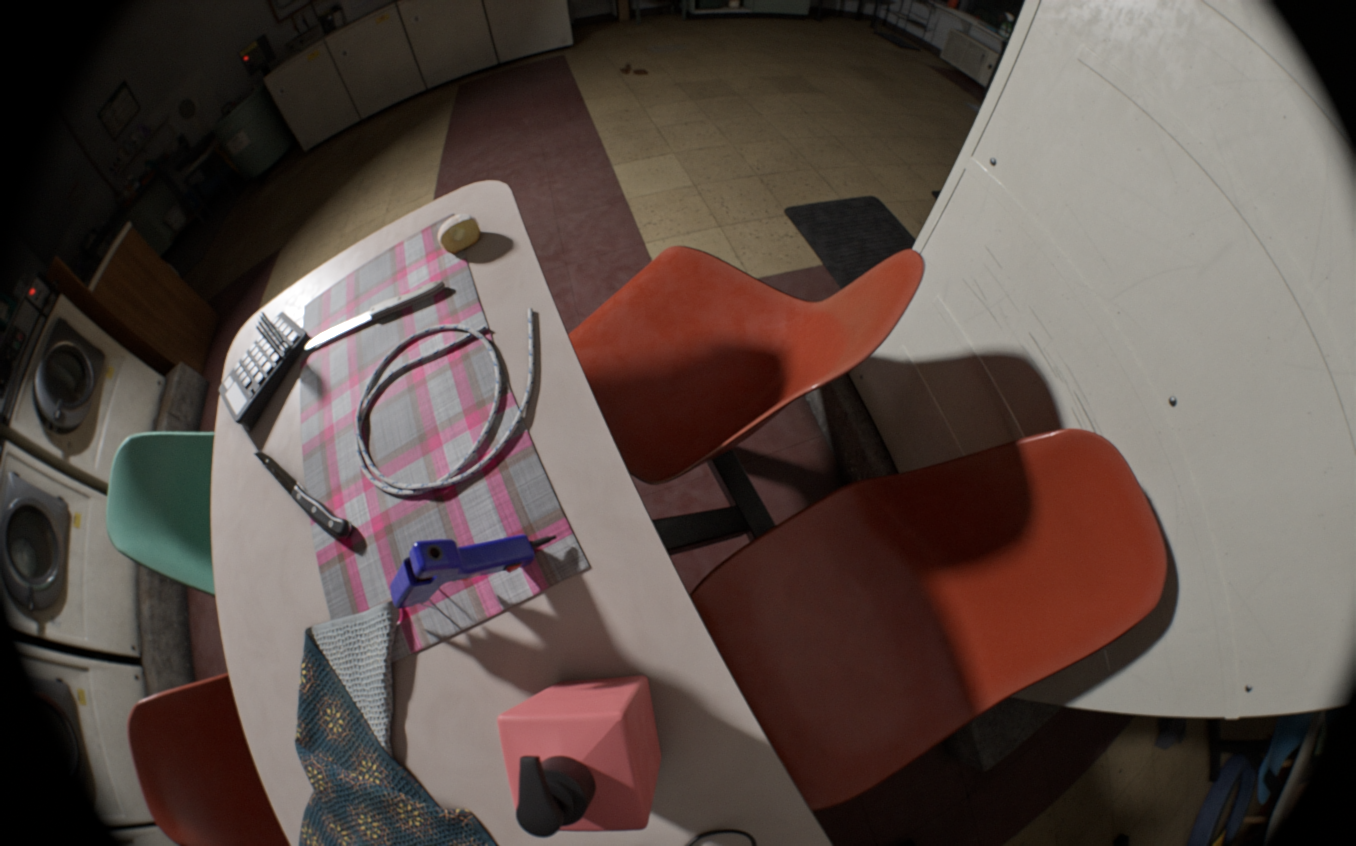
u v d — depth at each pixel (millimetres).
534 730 182
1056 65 250
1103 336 351
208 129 1671
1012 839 623
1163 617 283
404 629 307
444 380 414
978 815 691
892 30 3359
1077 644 343
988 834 651
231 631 274
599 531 354
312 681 264
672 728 286
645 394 745
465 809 238
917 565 596
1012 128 361
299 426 391
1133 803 541
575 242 1512
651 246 1496
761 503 809
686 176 1692
